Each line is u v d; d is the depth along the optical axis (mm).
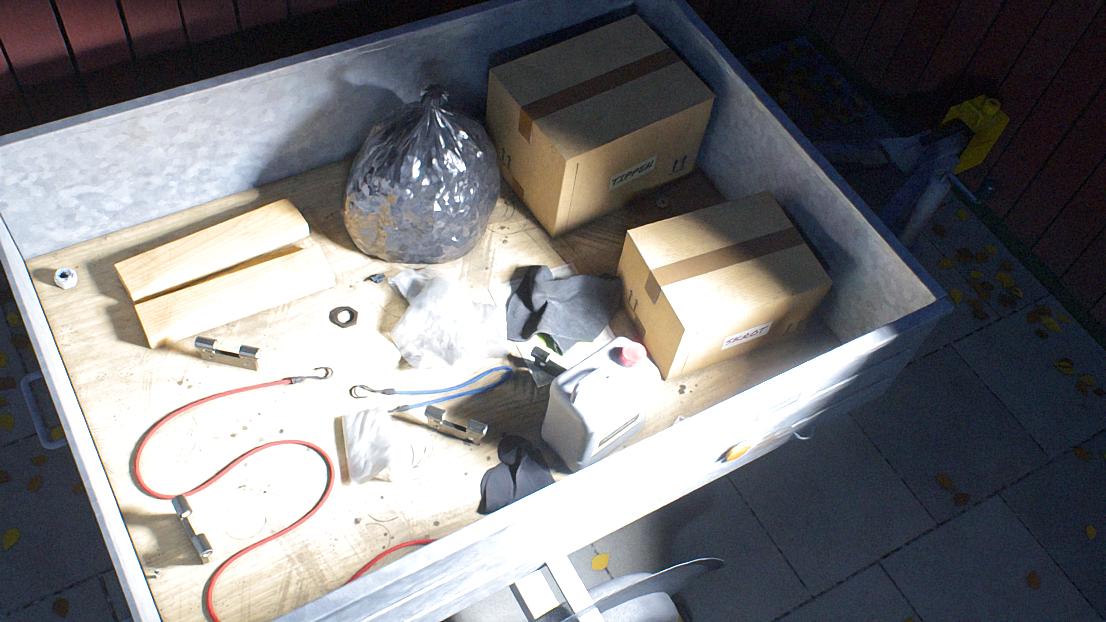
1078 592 2569
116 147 2065
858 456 2711
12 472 2435
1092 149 2798
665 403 2151
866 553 2563
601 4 2466
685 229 2158
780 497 2620
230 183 2299
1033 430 2818
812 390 1946
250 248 2207
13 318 2656
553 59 2309
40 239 2149
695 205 2464
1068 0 2699
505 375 2137
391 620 1722
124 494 1916
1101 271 2914
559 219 2309
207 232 2214
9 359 2594
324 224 2308
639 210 2436
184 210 2286
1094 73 2710
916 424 2786
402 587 1624
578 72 2295
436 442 2043
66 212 2129
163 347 2093
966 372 2898
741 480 2634
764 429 1987
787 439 2133
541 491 1660
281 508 1933
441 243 2201
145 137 2082
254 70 2100
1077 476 2753
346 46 2168
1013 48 2897
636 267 2151
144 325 2072
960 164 2806
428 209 2129
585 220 2380
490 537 1624
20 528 2365
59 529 2373
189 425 2005
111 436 1975
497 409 2099
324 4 2461
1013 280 3104
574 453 1981
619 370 1929
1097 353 2987
